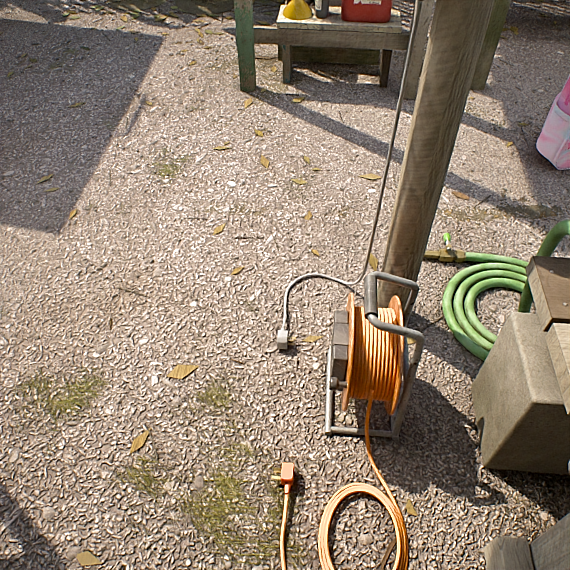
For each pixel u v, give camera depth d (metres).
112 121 2.086
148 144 1.983
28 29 2.636
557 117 1.793
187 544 1.059
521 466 1.139
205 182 1.833
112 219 1.700
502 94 2.250
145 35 2.602
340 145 1.989
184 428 1.225
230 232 1.666
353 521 1.091
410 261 1.238
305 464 1.170
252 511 1.102
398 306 1.080
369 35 2.092
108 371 1.325
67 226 1.679
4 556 1.042
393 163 1.916
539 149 1.898
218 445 1.198
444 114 0.944
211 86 2.275
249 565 1.035
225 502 1.114
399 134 2.040
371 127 2.072
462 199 1.784
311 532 1.076
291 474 1.113
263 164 1.899
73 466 1.163
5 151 1.946
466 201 1.777
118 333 1.403
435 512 1.104
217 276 1.541
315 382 1.309
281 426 1.230
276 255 1.600
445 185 1.833
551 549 0.653
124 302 1.473
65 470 1.157
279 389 1.291
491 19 2.051
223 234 1.660
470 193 1.805
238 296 1.491
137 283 1.521
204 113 2.130
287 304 1.473
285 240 1.644
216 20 2.726
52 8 2.810
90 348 1.370
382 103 2.193
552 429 1.000
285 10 2.105
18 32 2.613
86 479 1.144
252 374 1.322
